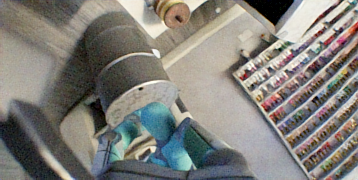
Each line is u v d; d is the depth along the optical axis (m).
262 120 1.376
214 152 0.066
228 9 1.781
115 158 0.099
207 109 1.580
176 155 0.118
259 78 1.478
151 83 0.870
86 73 1.506
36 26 0.915
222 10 1.755
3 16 0.718
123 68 0.900
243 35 1.642
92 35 1.095
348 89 1.102
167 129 0.114
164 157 0.126
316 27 1.329
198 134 0.087
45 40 1.032
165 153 0.122
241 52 1.573
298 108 1.223
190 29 1.768
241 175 0.051
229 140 1.431
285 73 1.350
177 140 0.109
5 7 0.691
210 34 1.781
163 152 0.123
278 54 1.467
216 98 1.578
